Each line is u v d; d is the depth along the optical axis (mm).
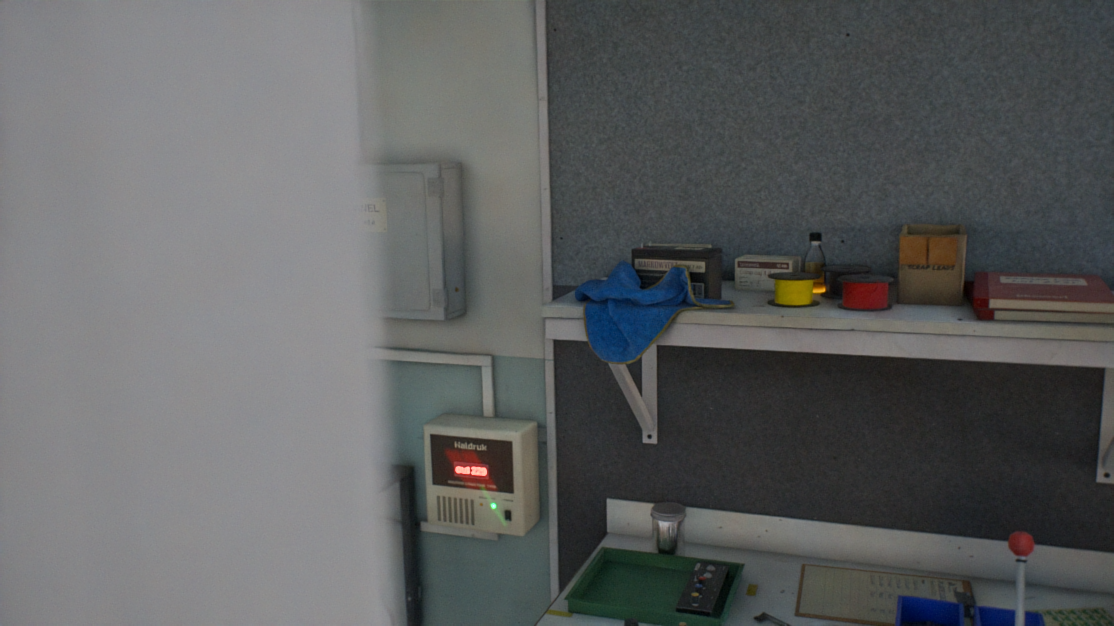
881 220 1892
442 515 2225
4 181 91
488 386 2235
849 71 1865
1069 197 1774
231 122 121
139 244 108
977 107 1800
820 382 1987
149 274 110
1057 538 1882
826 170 1911
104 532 105
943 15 1793
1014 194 1804
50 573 98
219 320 121
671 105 1993
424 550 2391
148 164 109
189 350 116
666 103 1996
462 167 2178
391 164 2113
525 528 2170
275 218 131
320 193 140
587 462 2198
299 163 135
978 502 1921
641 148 2030
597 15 2013
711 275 1729
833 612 1803
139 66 107
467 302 2232
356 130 148
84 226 100
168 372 113
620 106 2030
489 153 2149
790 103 1912
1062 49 1737
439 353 2265
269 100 128
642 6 1979
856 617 1783
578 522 2232
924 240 1653
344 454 149
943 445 1925
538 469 2232
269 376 131
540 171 2110
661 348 2091
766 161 1947
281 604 135
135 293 108
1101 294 1526
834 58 1870
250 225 126
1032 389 1851
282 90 131
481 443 2155
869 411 1963
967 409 1898
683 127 1993
